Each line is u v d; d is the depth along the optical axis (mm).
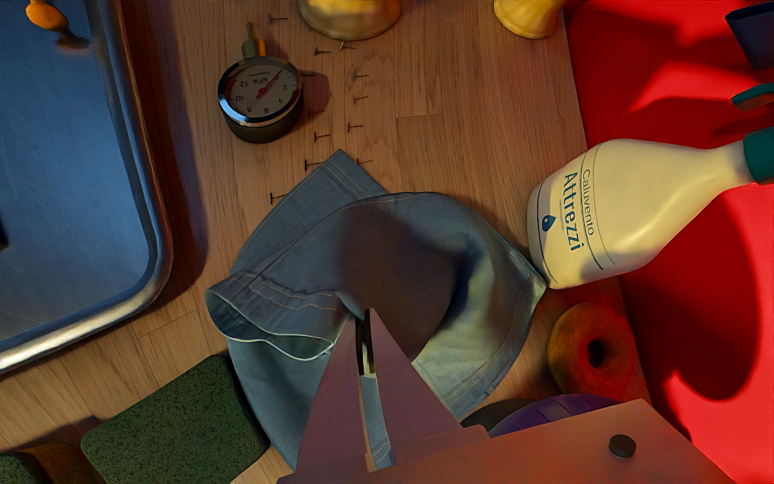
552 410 176
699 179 171
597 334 299
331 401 52
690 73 214
